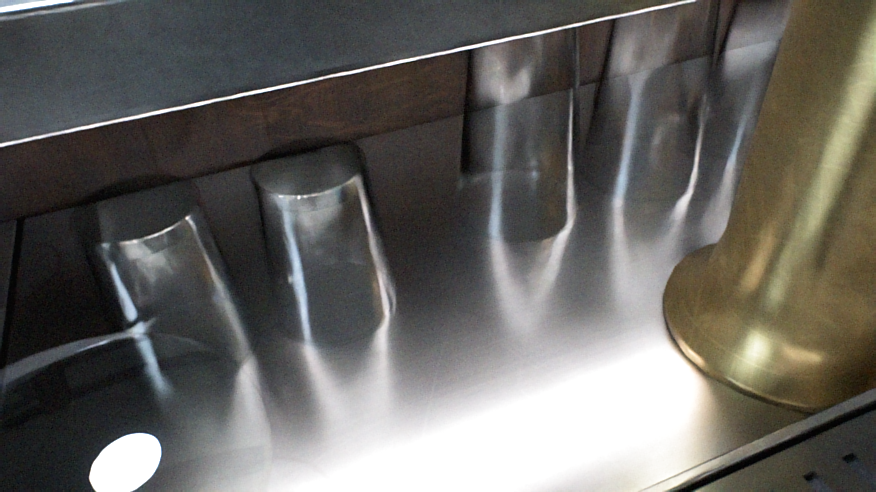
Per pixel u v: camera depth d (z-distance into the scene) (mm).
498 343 365
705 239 425
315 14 237
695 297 362
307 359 361
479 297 393
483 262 416
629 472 303
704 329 348
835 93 255
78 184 474
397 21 251
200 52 230
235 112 487
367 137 538
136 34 219
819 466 277
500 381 345
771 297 319
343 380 349
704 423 321
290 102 499
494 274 408
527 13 270
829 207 279
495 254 422
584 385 341
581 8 279
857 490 269
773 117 286
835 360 323
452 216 454
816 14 252
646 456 309
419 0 249
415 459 312
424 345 366
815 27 254
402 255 424
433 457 312
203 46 229
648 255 416
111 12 212
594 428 321
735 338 337
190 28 224
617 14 296
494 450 314
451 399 337
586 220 445
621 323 373
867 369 323
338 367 356
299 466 311
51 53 212
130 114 240
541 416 328
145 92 231
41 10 205
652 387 338
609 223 441
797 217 290
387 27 251
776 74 283
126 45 220
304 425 329
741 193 321
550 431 321
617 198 462
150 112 242
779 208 295
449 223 448
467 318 380
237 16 228
